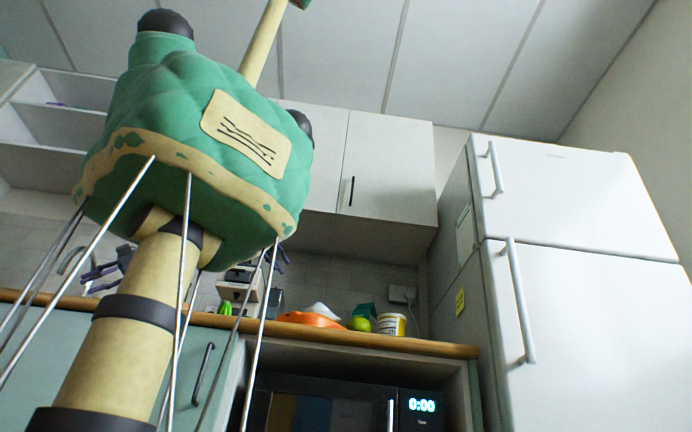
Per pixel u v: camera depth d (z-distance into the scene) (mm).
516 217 1219
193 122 616
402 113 2418
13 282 1588
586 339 1005
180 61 663
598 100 2132
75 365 526
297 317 1106
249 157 665
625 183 1366
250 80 928
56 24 2143
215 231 707
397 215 1598
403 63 2154
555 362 961
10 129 1787
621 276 1133
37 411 486
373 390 979
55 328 959
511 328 1000
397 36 2035
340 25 2017
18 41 2246
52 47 2258
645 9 1836
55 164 1694
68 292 1589
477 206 1255
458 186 1484
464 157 1459
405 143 1855
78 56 2291
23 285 1585
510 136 2485
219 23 2062
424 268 1851
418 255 1765
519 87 2212
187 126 607
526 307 1040
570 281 1103
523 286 1077
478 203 1251
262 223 696
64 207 1826
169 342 590
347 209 1588
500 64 2112
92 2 2030
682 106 1588
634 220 1268
